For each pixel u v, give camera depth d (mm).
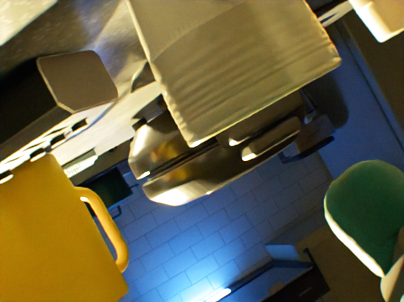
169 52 219
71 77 267
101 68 291
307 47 214
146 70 390
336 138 2915
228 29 209
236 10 210
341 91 2690
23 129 260
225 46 209
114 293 582
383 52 2468
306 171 3122
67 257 561
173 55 218
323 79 2768
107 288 578
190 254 2909
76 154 814
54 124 261
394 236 160
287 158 3104
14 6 188
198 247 2923
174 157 717
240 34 209
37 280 550
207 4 211
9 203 552
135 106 648
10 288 550
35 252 551
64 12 222
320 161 3159
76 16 235
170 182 729
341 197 172
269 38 210
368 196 167
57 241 560
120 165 2354
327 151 3047
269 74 208
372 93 2506
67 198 586
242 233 2989
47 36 239
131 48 351
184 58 216
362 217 167
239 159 711
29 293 549
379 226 163
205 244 2934
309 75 211
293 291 2519
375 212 165
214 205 2972
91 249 582
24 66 262
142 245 2855
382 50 2468
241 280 2935
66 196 586
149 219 2881
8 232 549
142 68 394
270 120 684
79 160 855
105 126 677
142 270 2839
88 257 575
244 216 3004
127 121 759
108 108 547
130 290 2812
